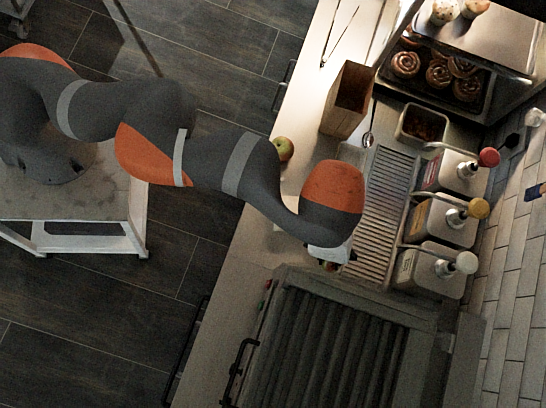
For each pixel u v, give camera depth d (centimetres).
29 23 252.7
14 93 118.1
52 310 224.6
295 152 159.6
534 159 142.6
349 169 98.8
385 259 153.6
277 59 275.0
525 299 123.8
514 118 163.2
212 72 266.8
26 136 125.5
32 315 222.8
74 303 226.7
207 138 103.0
